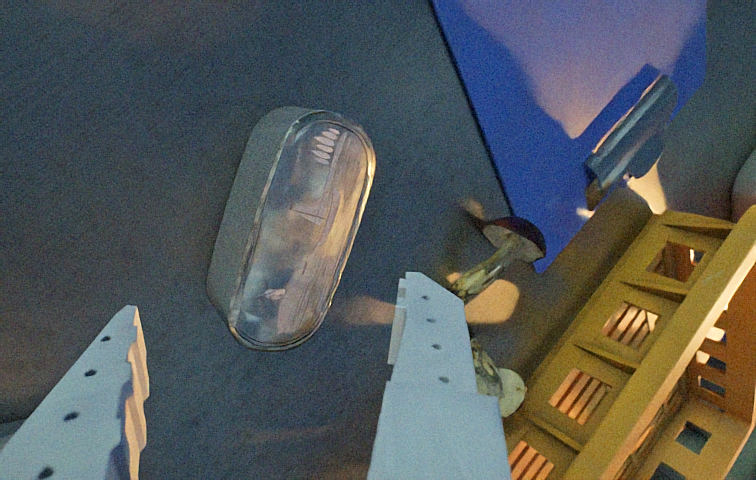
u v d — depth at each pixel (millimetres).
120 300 143
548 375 311
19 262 125
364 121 177
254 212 133
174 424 167
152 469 168
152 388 158
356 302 203
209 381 171
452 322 99
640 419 252
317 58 158
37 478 58
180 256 150
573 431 279
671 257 393
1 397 132
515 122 226
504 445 57
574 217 287
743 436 514
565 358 314
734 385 481
